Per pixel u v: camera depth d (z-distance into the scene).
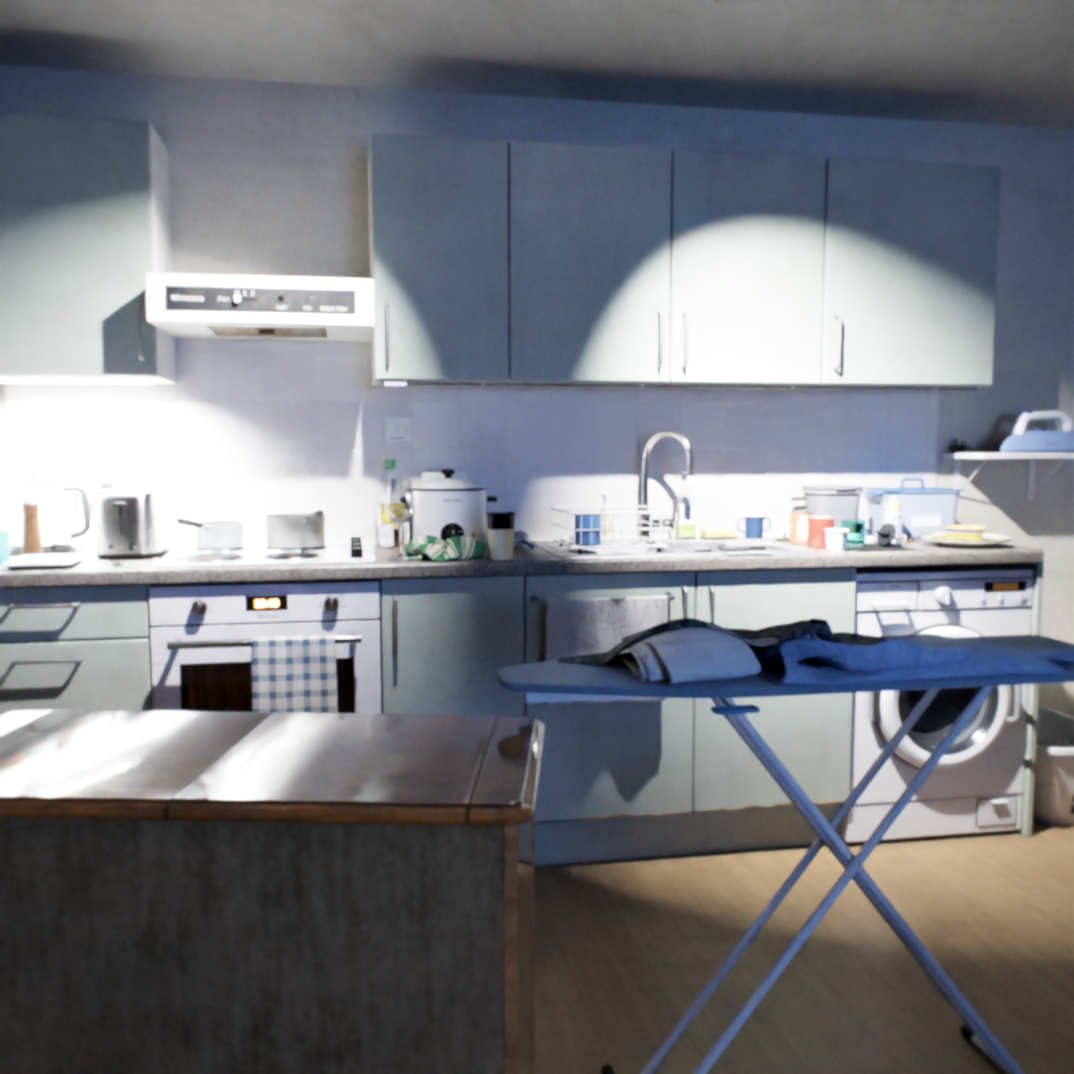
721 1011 2.215
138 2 2.587
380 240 2.938
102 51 2.906
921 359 3.272
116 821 1.326
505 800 1.297
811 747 3.042
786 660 1.644
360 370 3.266
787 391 3.530
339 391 3.260
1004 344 3.669
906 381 3.270
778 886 2.845
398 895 1.316
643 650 1.658
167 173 3.074
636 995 2.281
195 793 1.326
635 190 3.057
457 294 2.991
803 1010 2.219
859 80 3.146
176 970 1.341
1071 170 3.654
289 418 3.240
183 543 3.217
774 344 3.179
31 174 2.759
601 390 3.413
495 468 3.373
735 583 2.952
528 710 2.875
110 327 2.829
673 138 3.386
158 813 1.291
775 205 3.139
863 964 2.415
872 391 3.588
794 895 2.787
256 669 2.664
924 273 3.248
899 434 3.620
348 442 3.280
